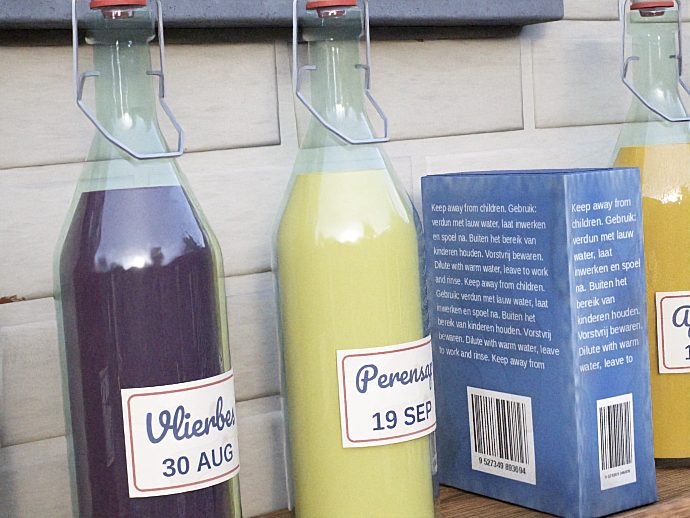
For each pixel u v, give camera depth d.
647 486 0.801
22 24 0.718
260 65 0.838
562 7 0.937
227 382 0.674
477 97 0.942
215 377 0.664
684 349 0.870
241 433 0.838
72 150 0.768
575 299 0.766
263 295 0.845
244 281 0.839
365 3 0.759
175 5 0.762
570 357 0.769
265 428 0.848
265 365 0.847
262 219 0.842
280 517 0.830
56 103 0.761
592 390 0.776
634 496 0.796
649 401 0.800
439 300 0.862
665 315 0.870
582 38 1.003
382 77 0.893
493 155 0.952
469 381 0.844
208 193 0.819
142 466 0.648
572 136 0.999
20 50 0.749
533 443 0.801
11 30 0.748
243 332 0.837
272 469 0.852
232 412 0.679
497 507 0.821
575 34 0.998
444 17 0.876
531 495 0.807
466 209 0.831
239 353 0.835
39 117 0.756
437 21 0.878
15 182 0.751
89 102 0.773
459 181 0.834
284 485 0.857
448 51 0.926
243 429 0.839
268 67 0.842
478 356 0.834
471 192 0.826
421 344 0.739
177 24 0.777
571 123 0.996
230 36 0.828
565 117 0.991
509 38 0.959
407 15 0.858
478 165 0.943
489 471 0.837
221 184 0.824
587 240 0.770
